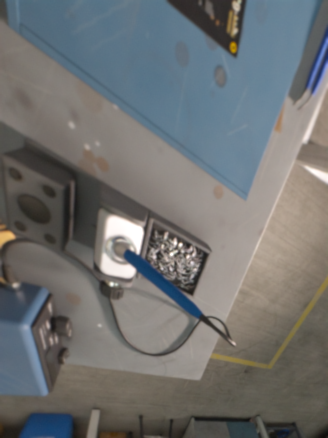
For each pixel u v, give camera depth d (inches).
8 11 5.98
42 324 9.71
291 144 9.84
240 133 9.03
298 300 51.98
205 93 8.02
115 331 13.62
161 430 73.45
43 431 50.09
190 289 12.16
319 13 7.61
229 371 62.61
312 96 8.83
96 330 13.21
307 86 8.57
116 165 8.70
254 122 8.93
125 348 14.69
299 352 66.09
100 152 8.34
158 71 7.39
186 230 10.97
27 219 7.33
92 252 10.45
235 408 77.67
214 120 8.56
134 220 7.97
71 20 6.35
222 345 54.82
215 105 8.30
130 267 9.34
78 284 11.22
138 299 12.66
